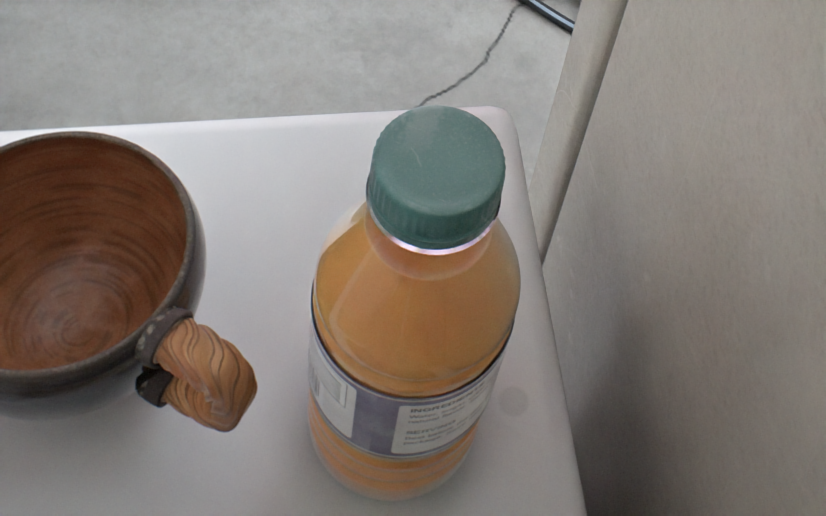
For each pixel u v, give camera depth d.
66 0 1.692
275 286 0.555
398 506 0.501
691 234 0.529
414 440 0.445
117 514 0.485
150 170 0.501
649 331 0.593
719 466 0.506
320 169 0.597
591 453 0.710
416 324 0.392
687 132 0.530
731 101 0.479
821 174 0.403
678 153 0.542
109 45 1.654
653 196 0.580
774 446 0.449
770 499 0.455
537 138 1.653
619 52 0.627
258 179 0.588
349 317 0.401
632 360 0.623
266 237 0.569
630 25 0.607
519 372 0.544
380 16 1.750
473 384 0.425
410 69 1.697
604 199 0.665
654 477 0.593
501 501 0.508
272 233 0.571
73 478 0.491
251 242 0.567
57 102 1.586
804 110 0.414
